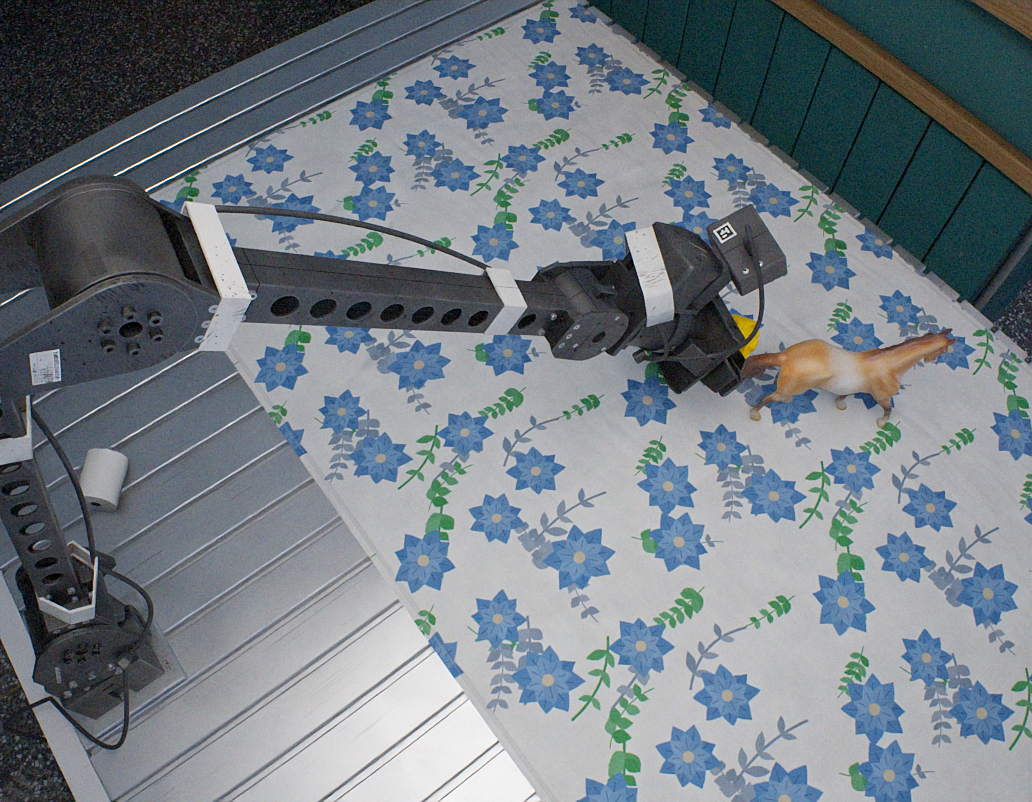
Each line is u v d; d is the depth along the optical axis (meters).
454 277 0.598
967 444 0.946
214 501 0.908
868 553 0.880
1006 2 0.916
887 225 1.330
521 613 0.847
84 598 0.647
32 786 1.493
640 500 0.910
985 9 0.939
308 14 2.645
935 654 0.825
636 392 0.979
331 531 0.891
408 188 1.141
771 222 1.114
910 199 1.261
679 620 0.844
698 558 0.877
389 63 1.274
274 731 0.789
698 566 0.873
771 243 0.718
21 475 0.491
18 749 1.526
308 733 0.789
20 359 0.388
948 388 0.984
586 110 1.221
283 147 1.180
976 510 0.905
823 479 0.924
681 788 0.764
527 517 0.899
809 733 0.788
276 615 0.845
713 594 0.858
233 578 0.865
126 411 0.964
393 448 0.941
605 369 0.995
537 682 0.813
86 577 0.648
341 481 0.920
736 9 1.347
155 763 0.770
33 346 0.386
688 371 0.819
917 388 0.984
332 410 0.965
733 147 1.185
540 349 1.010
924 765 0.770
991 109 1.057
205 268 0.448
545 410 0.967
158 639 0.819
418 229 1.105
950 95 1.101
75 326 0.391
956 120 1.094
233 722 0.803
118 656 0.707
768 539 0.888
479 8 1.344
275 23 2.623
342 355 1.004
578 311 0.683
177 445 0.942
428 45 1.296
